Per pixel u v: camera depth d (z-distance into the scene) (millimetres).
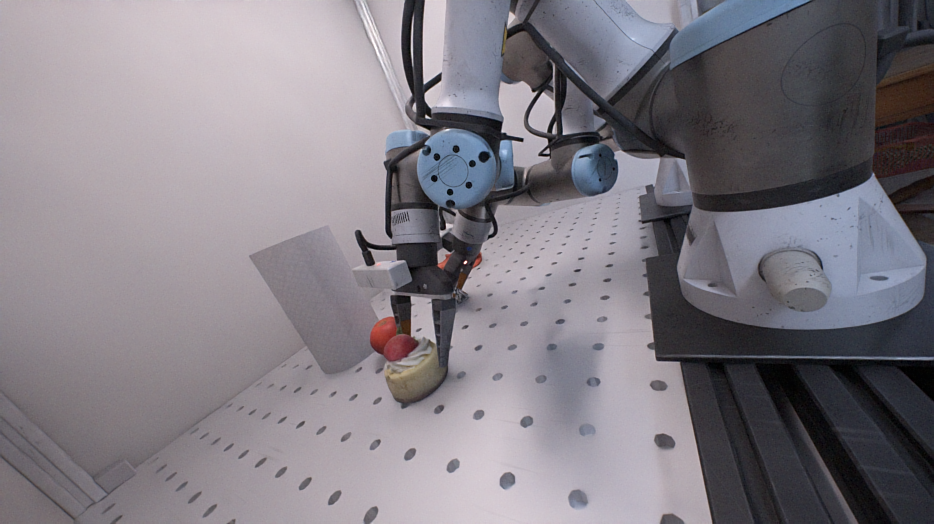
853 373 166
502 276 614
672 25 261
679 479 179
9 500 278
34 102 429
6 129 407
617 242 553
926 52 1268
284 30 768
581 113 362
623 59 269
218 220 582
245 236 615
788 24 152
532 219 1021
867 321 177
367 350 498
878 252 179
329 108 840
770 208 187
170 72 561
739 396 172
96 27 493
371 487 256
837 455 144
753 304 201
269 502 285
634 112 285
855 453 131
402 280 310
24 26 434
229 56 649
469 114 221
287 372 570
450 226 549
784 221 184
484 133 229
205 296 546
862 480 126
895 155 1974
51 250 419
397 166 346
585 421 238
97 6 498
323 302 457
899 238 174
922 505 112
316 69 827
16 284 393
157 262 502
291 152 727
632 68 265
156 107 536
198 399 516
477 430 270
